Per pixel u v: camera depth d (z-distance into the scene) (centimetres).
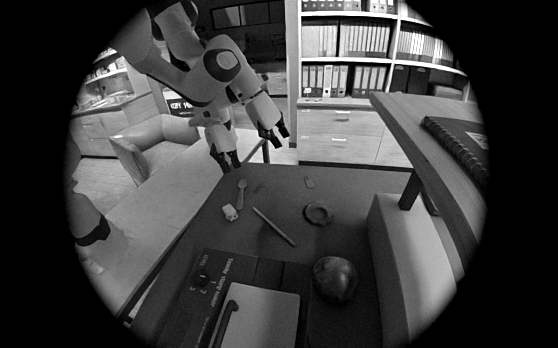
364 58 162.9
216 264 35.5
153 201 74.3
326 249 48.7
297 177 73.7
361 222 54.7
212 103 62.6
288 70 213.1
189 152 105.6
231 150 66.8
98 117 232.6
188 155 102.9
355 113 180.7
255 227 55.8
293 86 223.3
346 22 152.5
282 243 51.0
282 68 442.6
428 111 27.2
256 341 23.7
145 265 51.7
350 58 165.6
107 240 49.7
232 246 51.1
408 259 33.0
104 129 244.3
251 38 462.2
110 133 246.6
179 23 58.4
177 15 58.1
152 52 39.0
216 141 61.7
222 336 21.9
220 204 64.3
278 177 74.4
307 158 223.0
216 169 90.1
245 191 68.9
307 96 187.0
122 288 45.6
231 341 23.7
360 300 38.0
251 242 51.8
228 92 66.1
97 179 242.1
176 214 68.0
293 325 25.1
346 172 74.4
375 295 38.4
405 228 38.6
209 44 46.2
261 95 56.3
